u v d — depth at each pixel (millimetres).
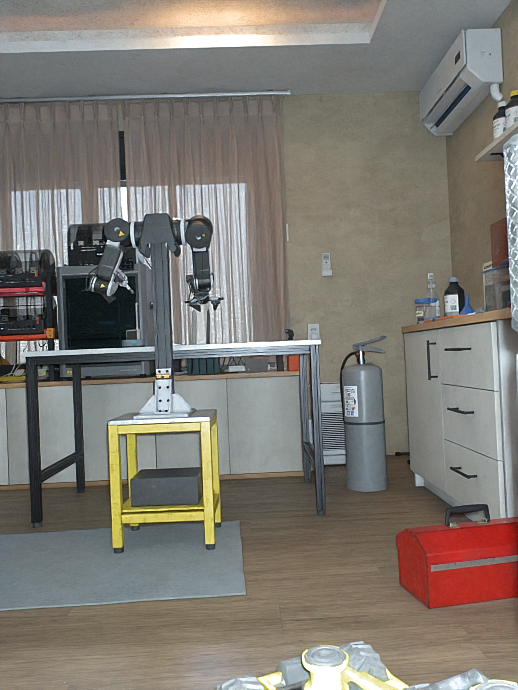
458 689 820
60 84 3804
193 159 4033
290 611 1659
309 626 1563
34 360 2634
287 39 3439
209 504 2205
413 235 4103
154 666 1392
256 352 2641
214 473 2489
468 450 2291
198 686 1300
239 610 1679
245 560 2087
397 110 4114
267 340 3991
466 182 3783
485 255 3539
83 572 2023
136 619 1649
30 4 3291
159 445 3473
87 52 3425
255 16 3499
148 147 4066
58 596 1823
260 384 3495
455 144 3943
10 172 3940
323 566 1997
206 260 2437
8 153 3930
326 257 4053
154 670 1374
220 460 3481
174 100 4072
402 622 1563
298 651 1434
